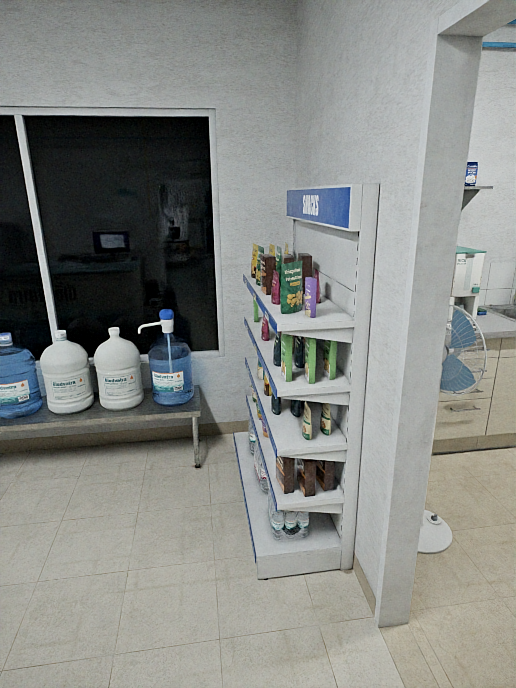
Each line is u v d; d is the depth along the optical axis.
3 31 2.310
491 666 1.633
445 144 1.218
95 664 1.659
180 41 2.437
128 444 3.130
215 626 1.799
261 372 2.468
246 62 2.514
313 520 2.176
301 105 2.503
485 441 2.988
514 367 2.756
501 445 3.018
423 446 1.530
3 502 2.550
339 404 1.953
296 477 2.068
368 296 1.647
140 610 1.873
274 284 1.916
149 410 2.710
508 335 2.631
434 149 1.218
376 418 1.683
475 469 2.792
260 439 2.394
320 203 1.888
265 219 2.804
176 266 2.872
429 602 1.891
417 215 1.279
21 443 3.040
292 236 2.862
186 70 2.485
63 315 2.868
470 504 2.480
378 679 1.594
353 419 1.807
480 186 2.691
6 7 2.281
